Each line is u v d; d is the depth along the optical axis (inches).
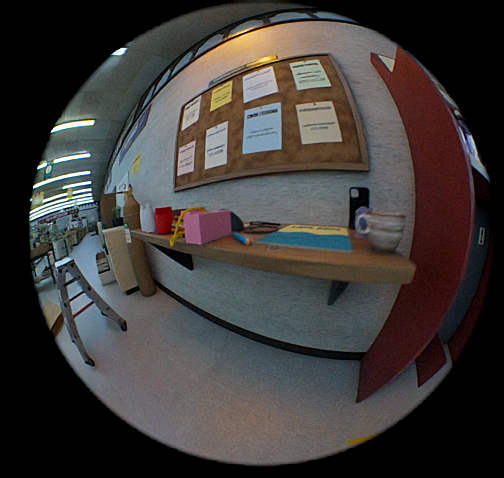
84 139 43.72
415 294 11.79
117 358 15.06
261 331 34.11
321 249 10.66
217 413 11.74
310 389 18.21
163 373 18.88
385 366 10.69
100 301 21.90
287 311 29.16
